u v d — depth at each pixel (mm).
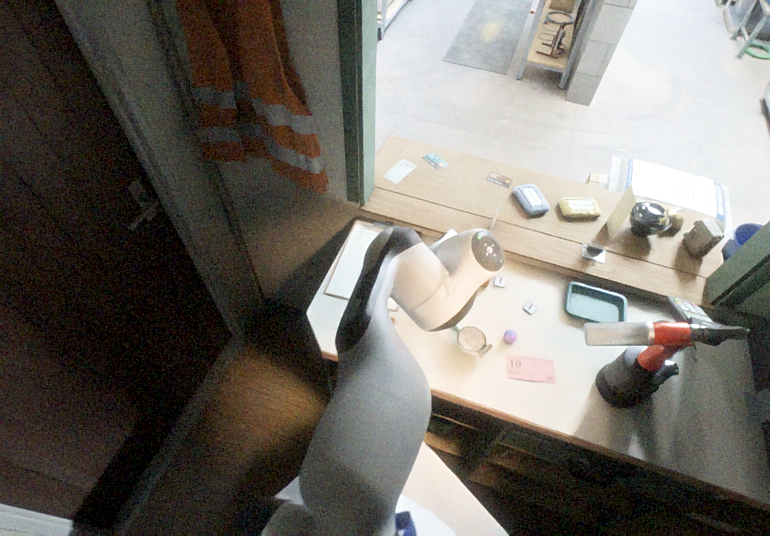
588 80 3422
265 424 1938
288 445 1890
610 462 1176
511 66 3896
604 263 1347
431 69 3799
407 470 425
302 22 1021
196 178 1475
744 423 1109
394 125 3293
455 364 1167
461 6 4580
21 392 1146
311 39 1046
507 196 1504
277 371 2088
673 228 1426
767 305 1205
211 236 1658
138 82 1140
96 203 1196
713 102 3702
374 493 385
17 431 1169
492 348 1200
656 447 1062
